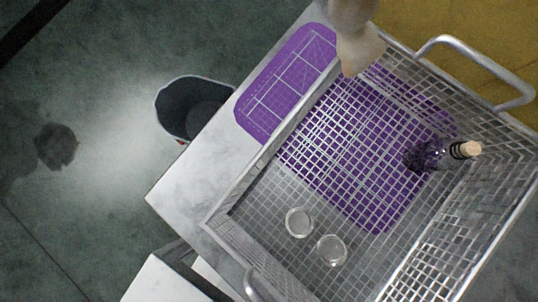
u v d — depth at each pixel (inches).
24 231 47.70
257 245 12.73
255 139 13.90
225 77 50.90
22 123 51.69
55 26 55.35
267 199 13.34
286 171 13.41
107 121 50.72
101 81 52.39
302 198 13.25
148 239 46.07
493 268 12.13
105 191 48.16
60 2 56.40
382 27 13.86
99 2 55.82
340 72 14.15
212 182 13.68
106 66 52.94
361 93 13.86
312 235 12.69
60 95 52.34
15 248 47.22
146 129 49.92
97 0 55.94
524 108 11.93
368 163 13.16
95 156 49.54
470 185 12.86
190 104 48.70
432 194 12.89
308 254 12.56
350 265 12.52
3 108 52.54
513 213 8.94
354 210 12.87
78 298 44.97
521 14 9.10
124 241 46.26
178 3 54.64
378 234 12.70
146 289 17.59
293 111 10.04
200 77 39.95
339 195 13.02
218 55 51.87
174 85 41.08
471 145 9.17
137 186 47.97
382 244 12.61
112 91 51.84
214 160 13.89
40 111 51.95
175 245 21.35
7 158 50.52
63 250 46.63
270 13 52.89
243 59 51.37
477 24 10.39
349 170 13.25
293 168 13.44
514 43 10.02
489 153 11.82
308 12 15.17
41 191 48.90
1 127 51.80
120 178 48.44
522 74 10.75
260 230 13.08
